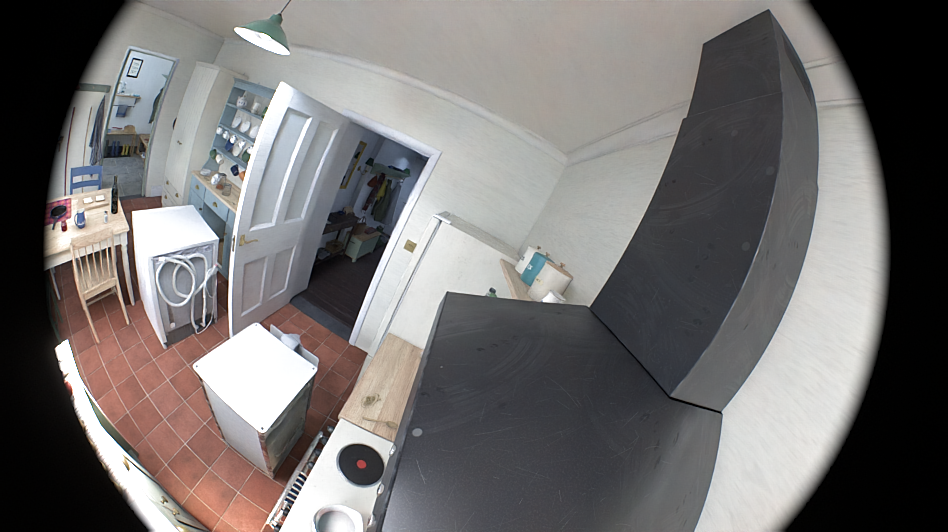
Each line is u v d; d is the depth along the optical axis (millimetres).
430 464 164
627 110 768
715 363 166
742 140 172
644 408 174
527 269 1031
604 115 917
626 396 198
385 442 759
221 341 1238
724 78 204
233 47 1460
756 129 144
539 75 907
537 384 255
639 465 127
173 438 381
